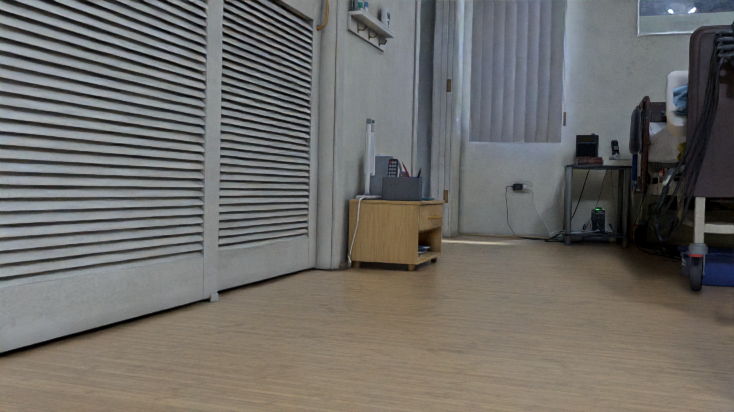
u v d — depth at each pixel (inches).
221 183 83.00
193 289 74.21
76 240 57.77
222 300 78.71
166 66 68.77
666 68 184.17
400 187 111.30
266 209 93.77
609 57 188.71
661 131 130.08
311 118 106.62
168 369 49.08
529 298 85.83
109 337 58.66
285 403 42.08
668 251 149.29
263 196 93.85
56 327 55.76
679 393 46.29
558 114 189.91
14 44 51.63
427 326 66.74
